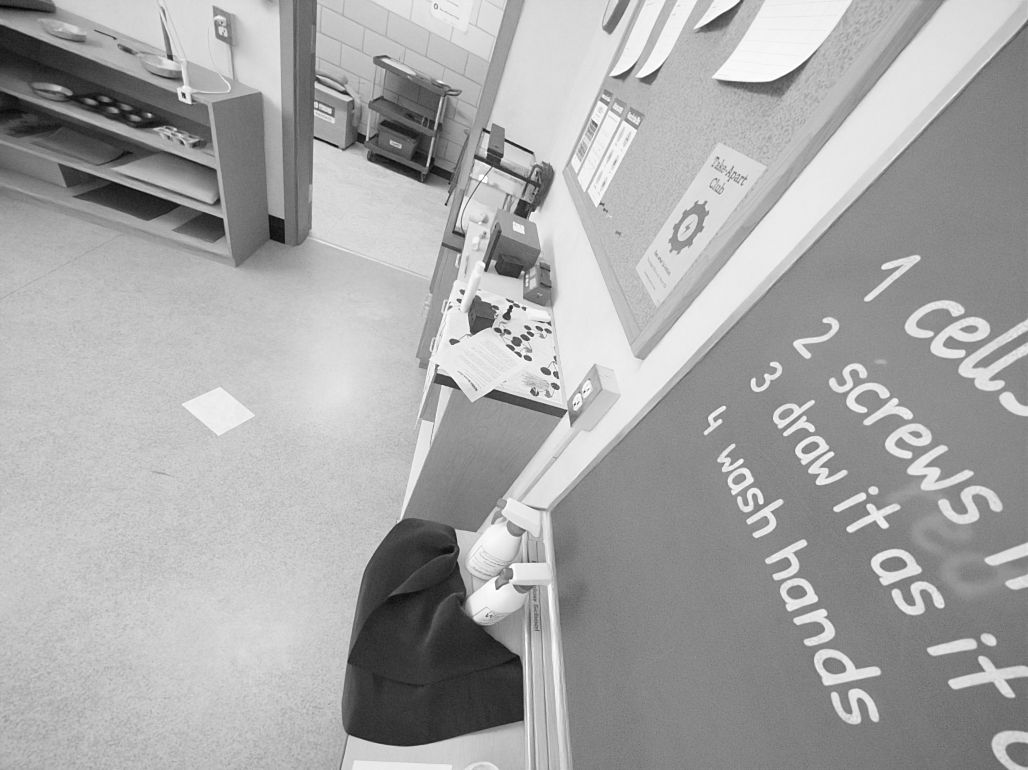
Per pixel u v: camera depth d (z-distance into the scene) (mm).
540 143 1985
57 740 804
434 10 3383
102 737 832
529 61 1746
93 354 1415
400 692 552
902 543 254
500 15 3412
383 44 3549
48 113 1840
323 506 1370
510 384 846
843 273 341
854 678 258
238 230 1956
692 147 635
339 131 3652
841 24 409
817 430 327
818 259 368
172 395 1429
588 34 1679
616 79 1142
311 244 2461
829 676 272
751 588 345
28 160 1743
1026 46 256
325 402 1677
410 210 3420
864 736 245
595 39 1630
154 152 1968
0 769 750
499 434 929
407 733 531
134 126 1621
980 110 273
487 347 907
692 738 358
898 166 319
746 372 414
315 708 1003
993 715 198
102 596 987
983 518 221
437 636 598
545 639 619
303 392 1668
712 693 352
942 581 231
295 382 1687
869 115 367
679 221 613
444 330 894
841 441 307
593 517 627
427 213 3520
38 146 1650
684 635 399
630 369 663
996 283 242
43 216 1765
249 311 1865
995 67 270
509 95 1838
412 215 3363
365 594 637
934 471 248
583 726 510
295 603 1143
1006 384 227
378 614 610
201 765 861
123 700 881
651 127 812
